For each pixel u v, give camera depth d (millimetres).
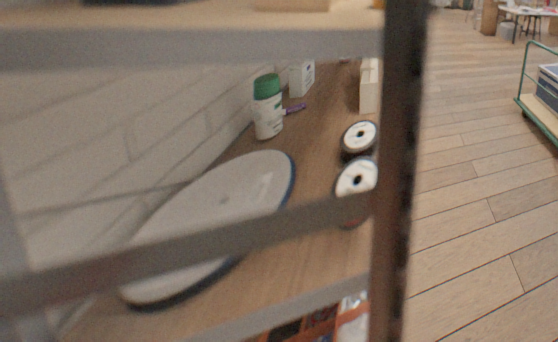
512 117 1784
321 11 257
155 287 219
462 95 2044
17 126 186
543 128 1464
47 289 123
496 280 803
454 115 1737
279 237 163
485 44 3737
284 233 164
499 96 2090
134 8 198
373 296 211
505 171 1269
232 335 226
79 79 221
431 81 2256
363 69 627
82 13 171
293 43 191
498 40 4069
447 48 3339
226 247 152
